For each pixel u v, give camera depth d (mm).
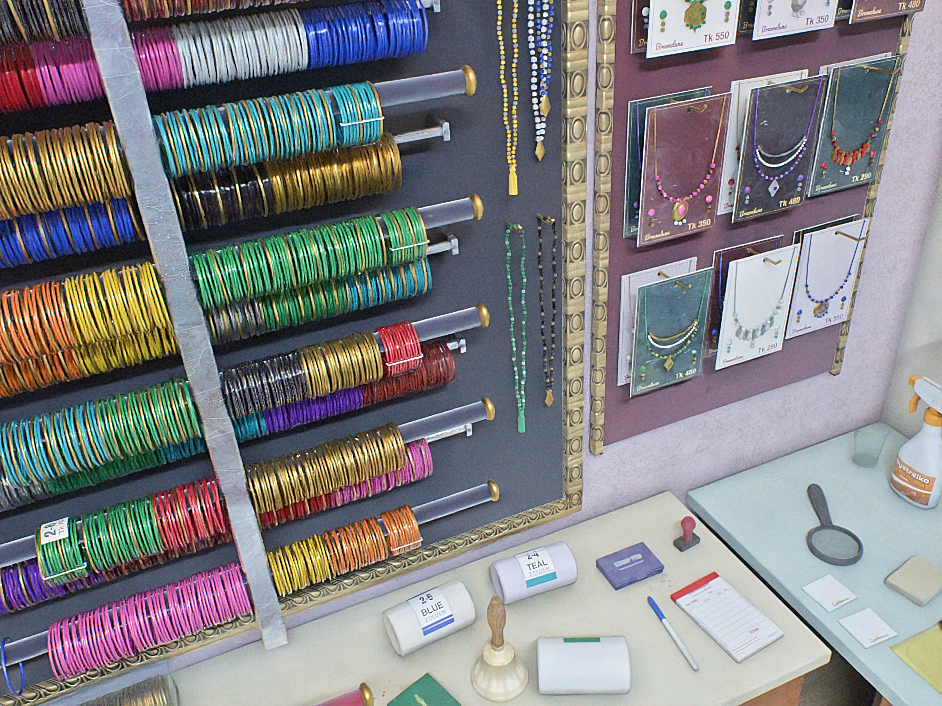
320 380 1007
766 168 1141
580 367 1212
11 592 940
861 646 1184
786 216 1260
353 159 872
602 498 1414
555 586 1261
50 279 868
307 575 1033
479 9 921
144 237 825
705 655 1163
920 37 1224
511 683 1123
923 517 1399
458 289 1080
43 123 800
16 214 716
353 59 834
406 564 1254
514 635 1214
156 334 872
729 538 1401
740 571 1294
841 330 1437
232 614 1039
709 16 994
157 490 1036
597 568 1318
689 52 1057
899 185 1353
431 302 1072
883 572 1300
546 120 1018
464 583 1308
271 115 764
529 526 1327
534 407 1231
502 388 1189
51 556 877
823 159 1207
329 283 932
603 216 1113
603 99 1031
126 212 801
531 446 1266
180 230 786
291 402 914
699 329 1233
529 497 1316
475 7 918
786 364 1423
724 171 1161
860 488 1471
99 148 713
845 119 1186
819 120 1137
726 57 1083
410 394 1127
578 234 1100
